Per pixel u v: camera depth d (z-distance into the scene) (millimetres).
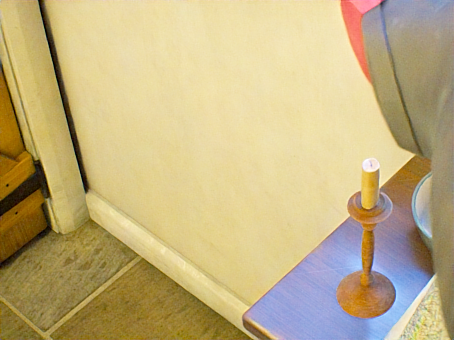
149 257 2135
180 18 1562
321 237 1644
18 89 1927
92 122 1997
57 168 2084
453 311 323
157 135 1837
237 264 1911
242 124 1615
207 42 1549
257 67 1495
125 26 1693
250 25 1446
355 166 1466
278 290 1094
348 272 1102
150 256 2129
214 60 1564
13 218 2095
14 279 2147
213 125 1679
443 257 333
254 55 1482
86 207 2212
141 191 2021
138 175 1988
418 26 442
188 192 1881
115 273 2141
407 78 442
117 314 2071
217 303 2030
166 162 1873
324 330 1057
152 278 2123
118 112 1893
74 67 1914
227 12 1467
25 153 2049
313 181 1566
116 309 2079
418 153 468
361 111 1382
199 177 1817
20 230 2161
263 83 1508
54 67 1975
